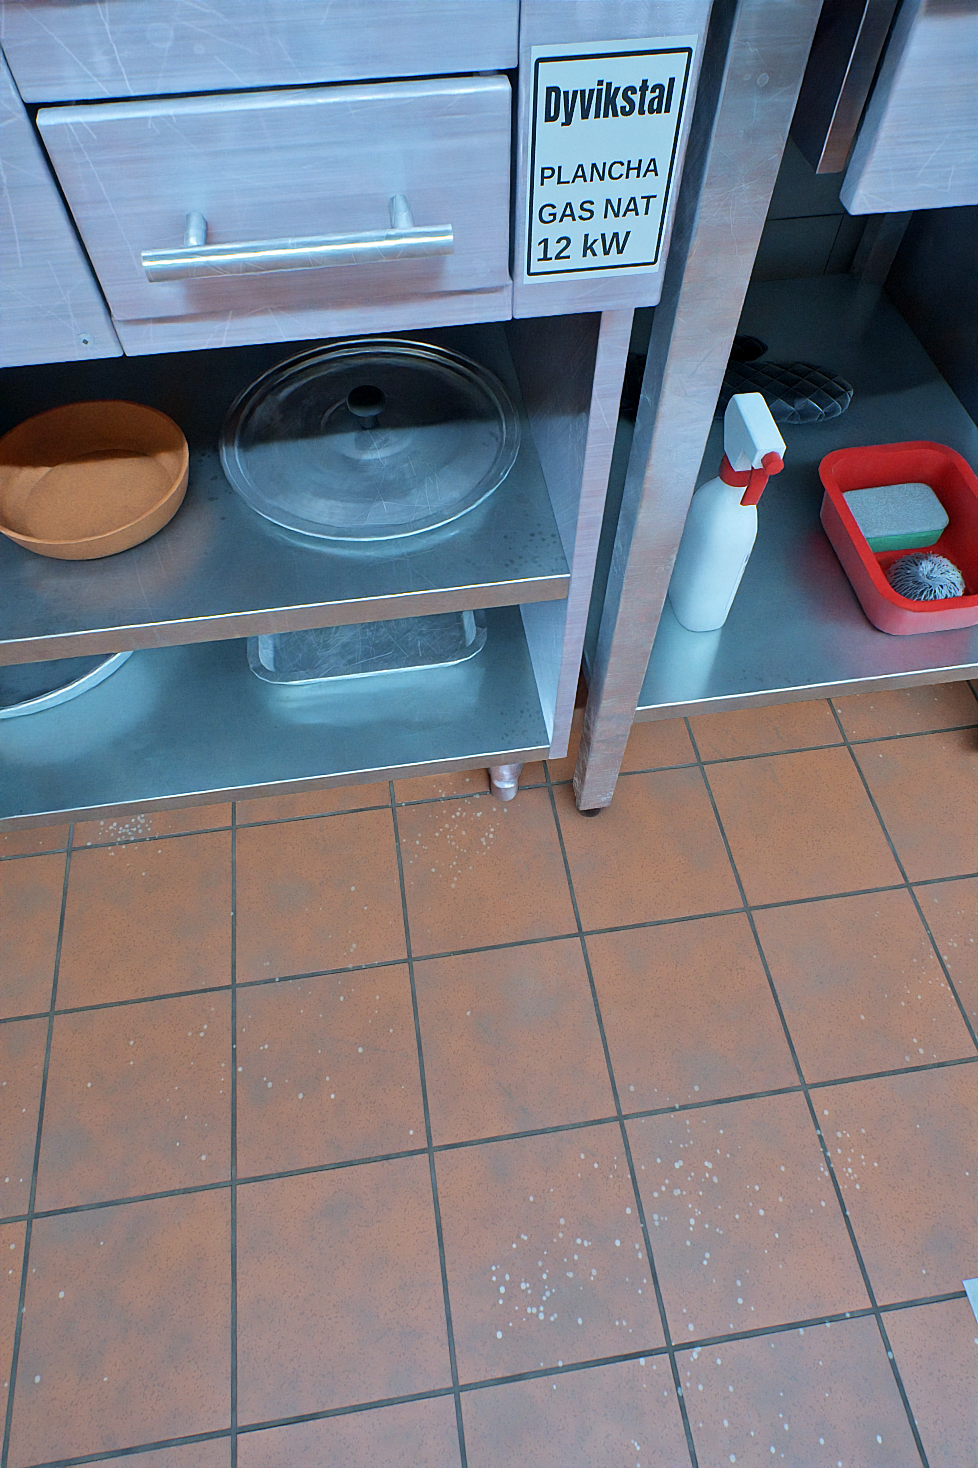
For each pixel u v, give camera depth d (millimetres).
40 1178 872
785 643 919
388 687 964
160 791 897
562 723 887
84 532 709
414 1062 929
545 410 708
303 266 368
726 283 486
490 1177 871
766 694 890
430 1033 944
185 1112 903
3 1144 888
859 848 1056
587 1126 895
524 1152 883
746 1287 822
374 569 696
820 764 1117
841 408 1086
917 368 1157
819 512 1019
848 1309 813
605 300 451
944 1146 885
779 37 388
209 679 970
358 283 415
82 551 672
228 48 337
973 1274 827
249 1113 903
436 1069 925
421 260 410
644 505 625
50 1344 800
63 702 955
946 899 1022
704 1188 865
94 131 346
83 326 421
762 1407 775
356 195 382
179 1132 894
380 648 991
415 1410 775
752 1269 830
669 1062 928
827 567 974
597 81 365
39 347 427
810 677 896
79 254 393
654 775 1110
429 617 1014
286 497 733
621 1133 892
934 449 972
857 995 964
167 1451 760
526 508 731
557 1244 841
